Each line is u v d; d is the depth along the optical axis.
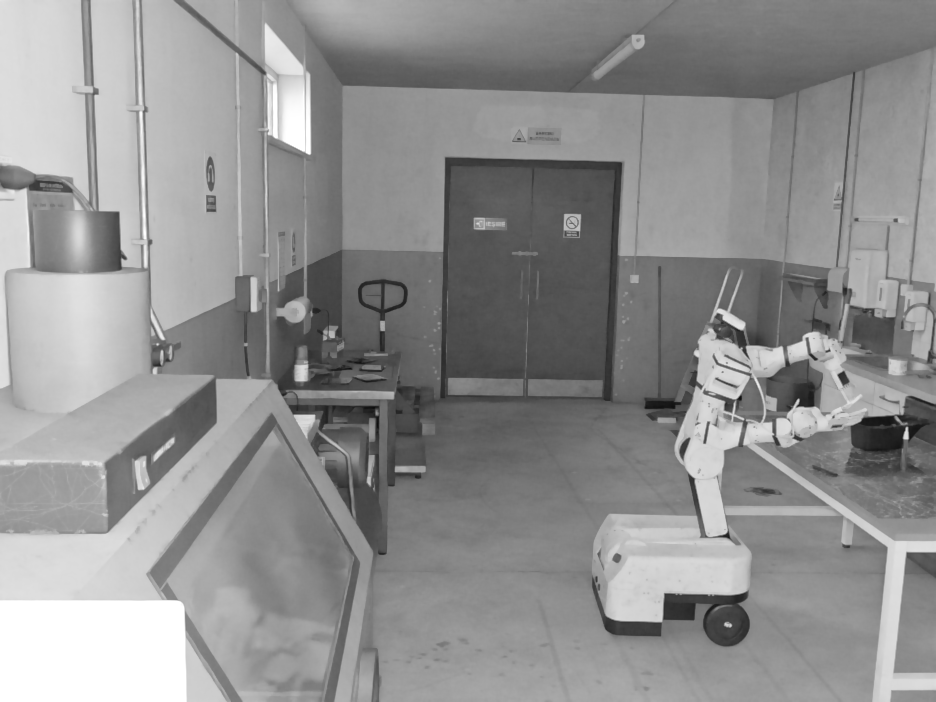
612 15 4.599
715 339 3.557
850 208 6.180
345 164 7.557
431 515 4.921
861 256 5.755
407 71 6.612
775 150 7.579
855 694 3.165
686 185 7.716
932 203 5.212
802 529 4.840
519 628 3.606
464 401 7.903
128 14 2.132
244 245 3.539
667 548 3.523
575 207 7.824
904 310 5.313
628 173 7.677
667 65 6.076
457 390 8.033
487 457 6.113
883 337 5.737
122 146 2.106
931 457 3.681
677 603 3.592
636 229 7.737
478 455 6.158
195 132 2.764
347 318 7.764
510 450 6.308
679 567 3.428
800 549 4.546
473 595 3.906
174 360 2.575
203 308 2.901
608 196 7.822
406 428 6.580
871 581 4.163
